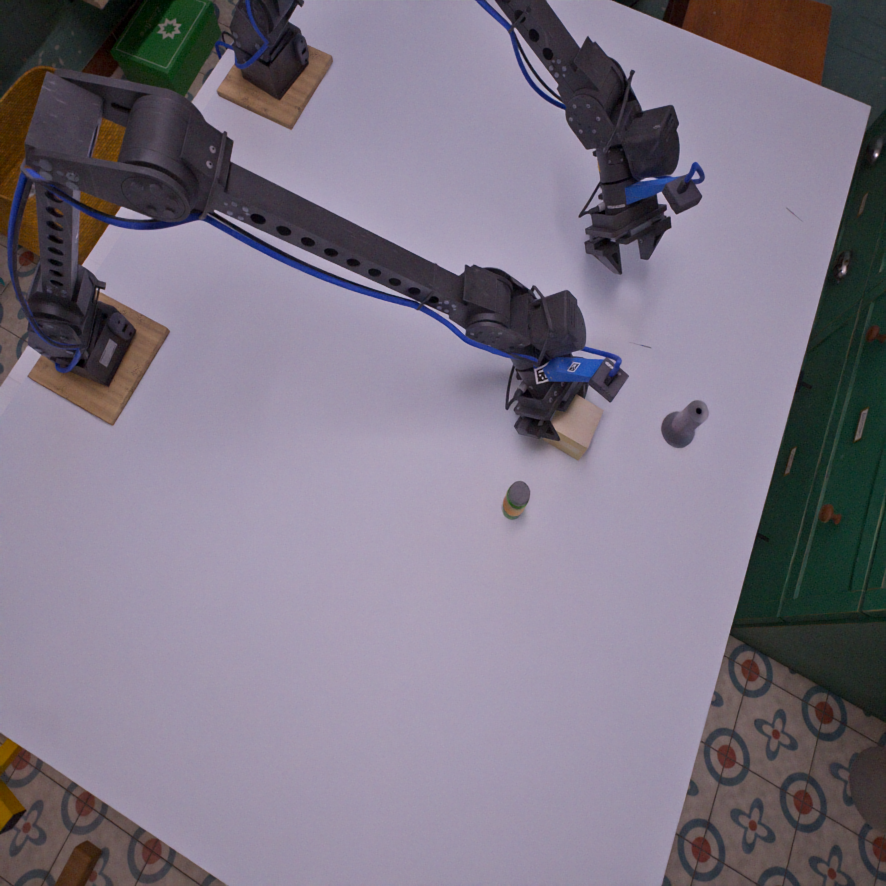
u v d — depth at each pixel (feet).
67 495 2.964
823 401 4.646
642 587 2.863
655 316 3.262
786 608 3.908
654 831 2.581
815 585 3.738
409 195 3.465
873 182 5.435
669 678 2.751
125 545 2.899
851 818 4.677
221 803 2.597
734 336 3.233
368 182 3.488
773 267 3.353
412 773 2.635
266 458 3.024
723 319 3.261
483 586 2.858
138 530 2.919
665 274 3.335
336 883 2.518
